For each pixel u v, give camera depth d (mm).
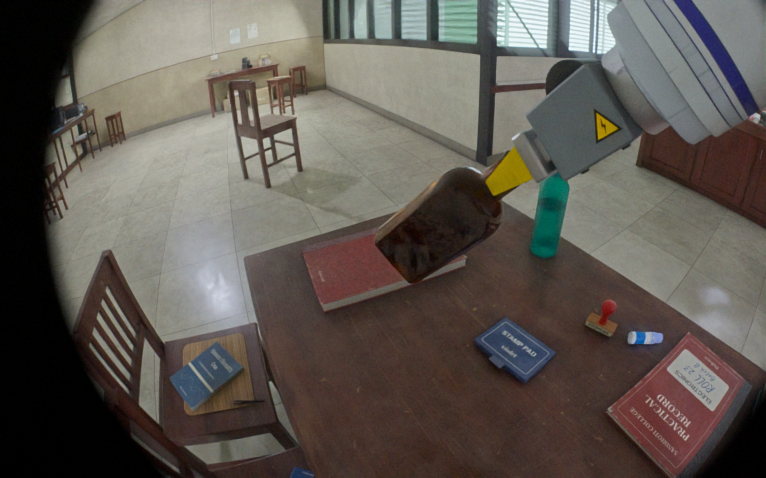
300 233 2208
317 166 3224
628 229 2219
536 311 640
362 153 3511
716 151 2407
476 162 3287
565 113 189
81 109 3578
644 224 2268
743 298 1428
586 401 443
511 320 623
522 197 2662
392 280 695
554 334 583
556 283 710
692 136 144
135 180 3028
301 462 568
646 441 339
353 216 2412
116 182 2994
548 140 205
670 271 1770
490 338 567
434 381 504
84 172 3389
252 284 692
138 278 1622
